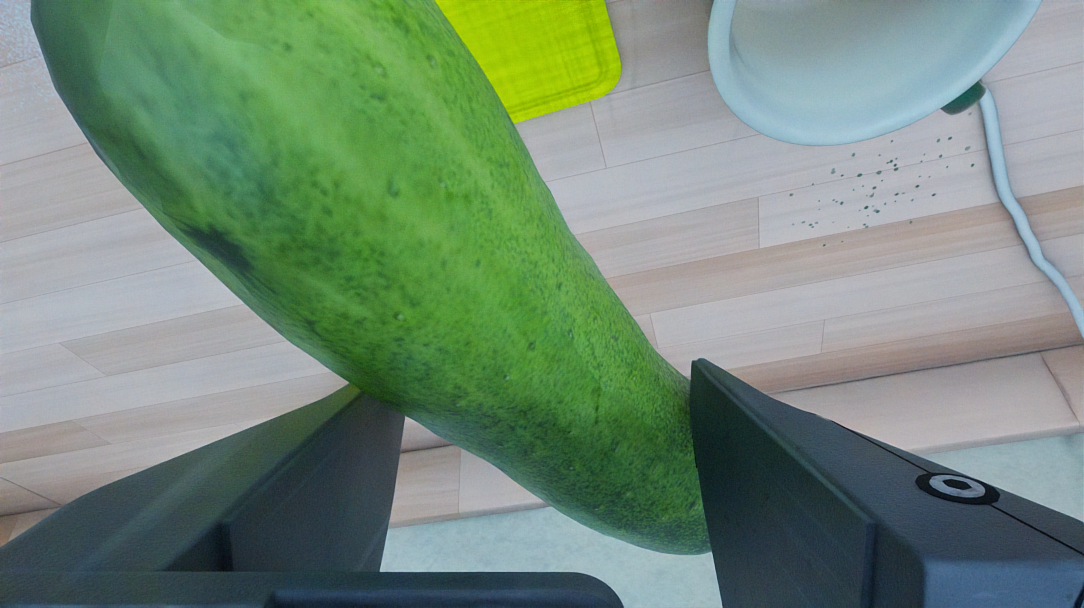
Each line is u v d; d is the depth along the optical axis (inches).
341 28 2.73
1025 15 7.55
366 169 2.94
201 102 2.59
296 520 3.38
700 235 15.18
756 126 8.59
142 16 2.46
